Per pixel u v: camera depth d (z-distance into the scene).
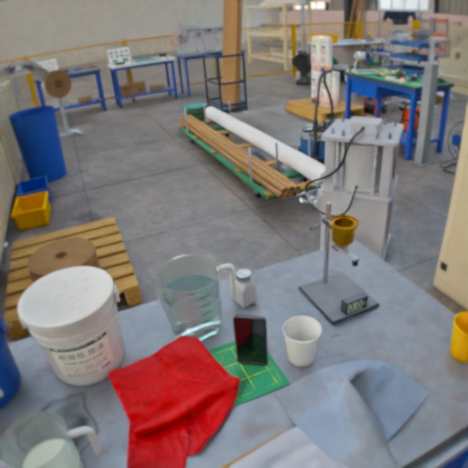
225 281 1.206
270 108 6.629
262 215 3.366
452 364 0.866
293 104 6.207
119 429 0.788
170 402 0.822
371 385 0.836
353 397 0.747
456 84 6.768
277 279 1.198
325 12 16.050
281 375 0.885
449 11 10.877
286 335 0.870
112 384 0.885
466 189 2.011
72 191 4.115
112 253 2.733
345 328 1.001
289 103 6.310
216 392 0.817
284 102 6.966
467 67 7.575
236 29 5.966
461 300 2.226
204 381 0.862
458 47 7.254
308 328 0.924
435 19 9.459
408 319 1.008
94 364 0.866
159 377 0.897
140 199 3.809
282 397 0.835
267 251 2.889
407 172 3.975
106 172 4.522
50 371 0.931
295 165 3.591
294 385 0.860
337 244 0.994
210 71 10.961
